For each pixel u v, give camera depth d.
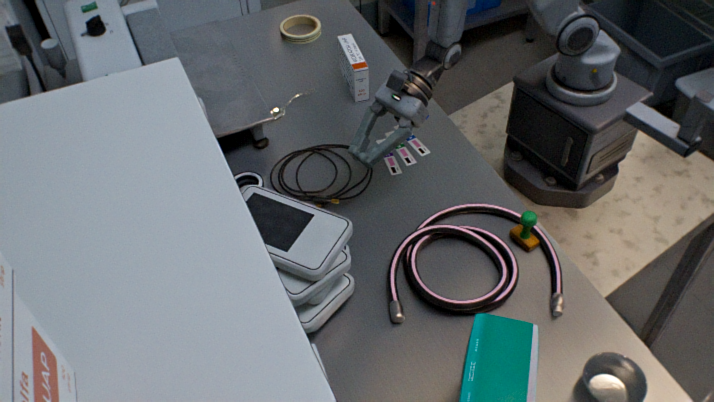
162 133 0.483
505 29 3.092
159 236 0.415
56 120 0.496
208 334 0.365
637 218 1.276
